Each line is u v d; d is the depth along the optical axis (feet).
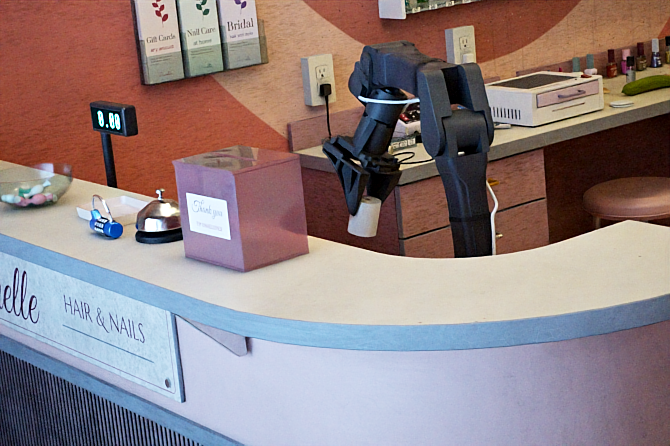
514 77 12.713
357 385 5.929
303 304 5.673
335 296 5.734
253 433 6.564
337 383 5.992
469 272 5.878
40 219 7.501
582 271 5.748
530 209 11.860
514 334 5.272
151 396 7.274
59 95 10.764
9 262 8.225
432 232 11.270
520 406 5.770
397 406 5.859
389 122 7.942
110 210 7.516
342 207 11.632
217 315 5.779
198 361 6.822
